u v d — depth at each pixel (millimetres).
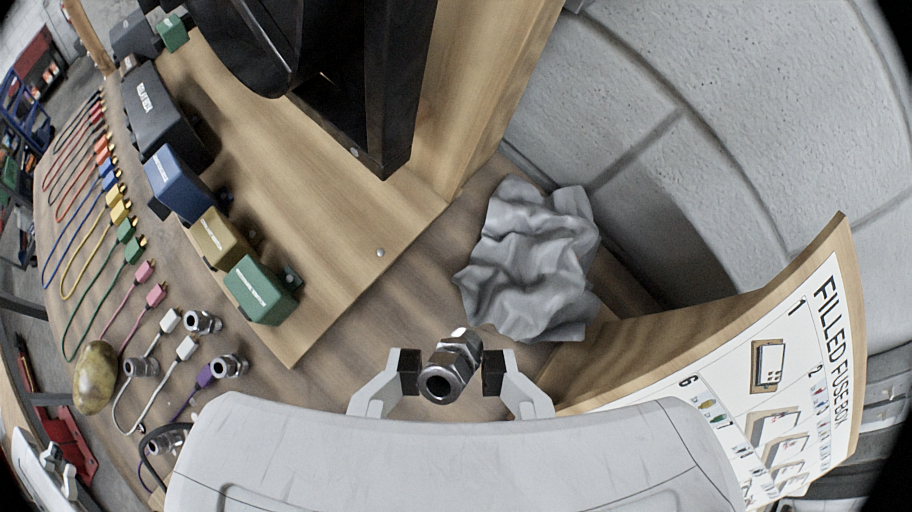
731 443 136
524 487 66
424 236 317
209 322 220
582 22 203
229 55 196
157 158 175
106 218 235
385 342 275
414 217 309
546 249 268
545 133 329
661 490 54
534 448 78
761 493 125
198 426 72
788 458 99
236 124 304
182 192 191
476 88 180
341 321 273
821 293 73
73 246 205
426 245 314
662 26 155
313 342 251
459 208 336
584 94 257
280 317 235
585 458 72
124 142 271
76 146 241
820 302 74
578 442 78
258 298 203
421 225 308
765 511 232
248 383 233
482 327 297
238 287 202
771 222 177
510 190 336
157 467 164
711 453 56
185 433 194
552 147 337
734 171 187
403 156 206
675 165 234
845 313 60
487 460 76
